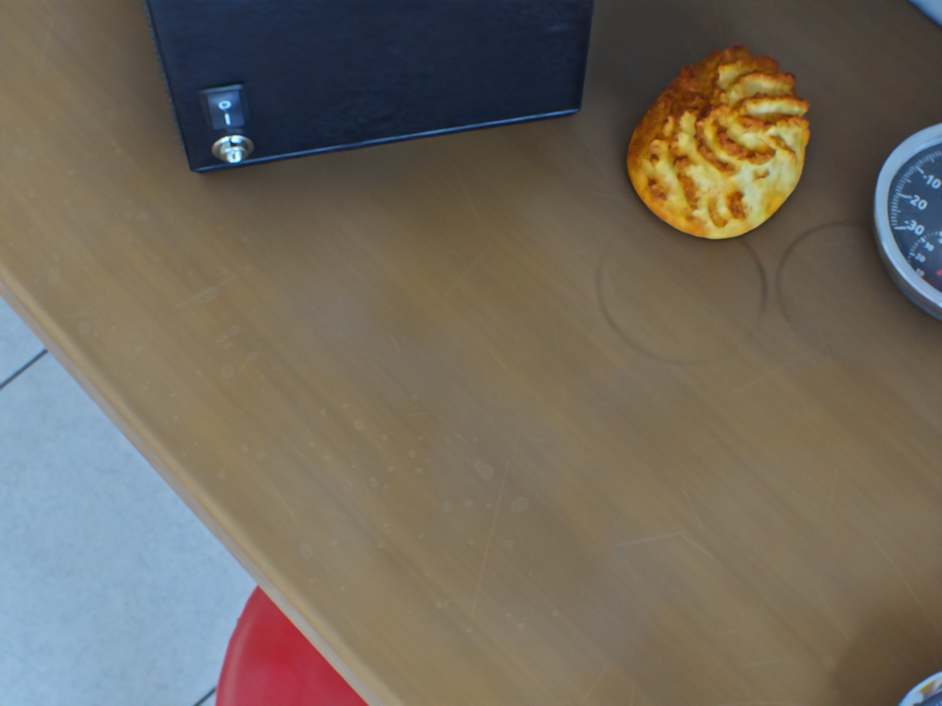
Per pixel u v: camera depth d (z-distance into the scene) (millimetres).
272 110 516
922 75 561
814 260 529
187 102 503
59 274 527
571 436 503
